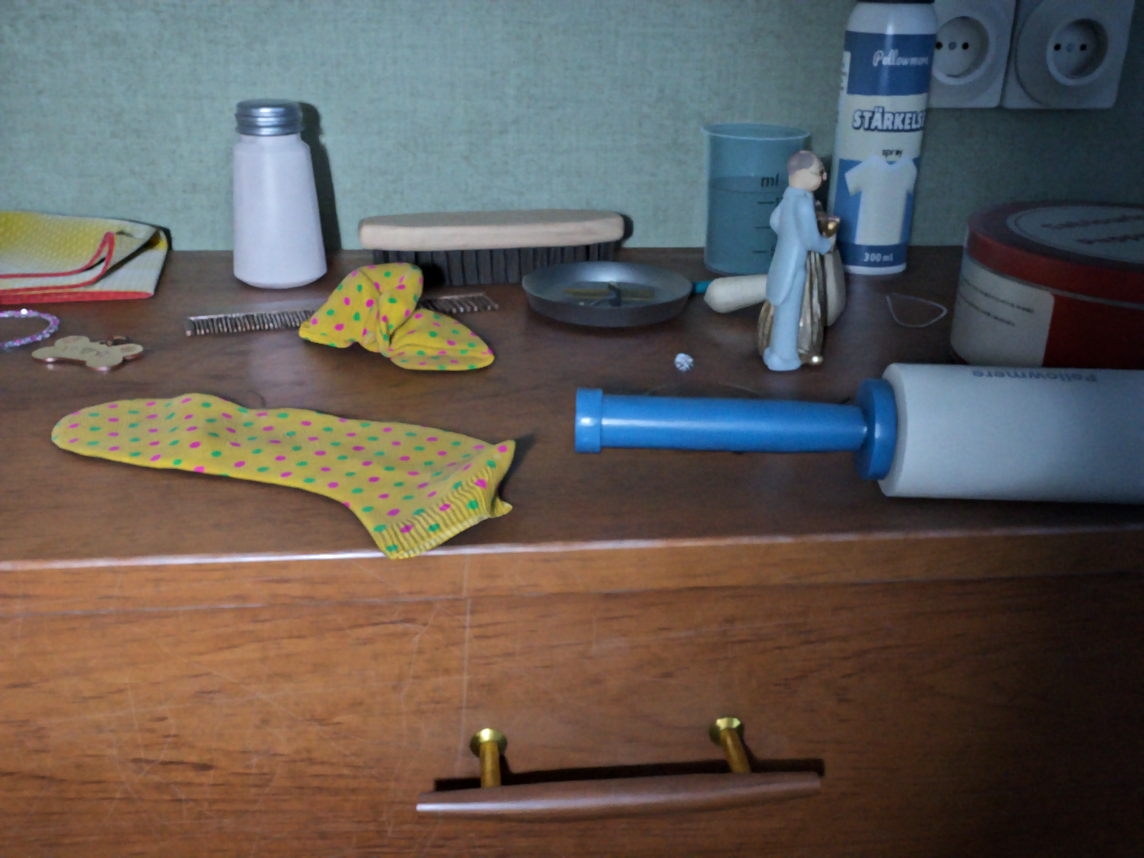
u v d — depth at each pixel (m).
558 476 0.458
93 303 0.664
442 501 0.412
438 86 0.776
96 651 0.416
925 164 0.834
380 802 0.456
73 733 0.428
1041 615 0.455
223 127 0.772
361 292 0.589
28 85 0.748
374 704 0.438
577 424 0.434
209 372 0.561
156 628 0.415
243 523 0.416
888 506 0.439
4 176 0.769
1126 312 0.500
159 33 0.745
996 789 0.488
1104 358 0.510
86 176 0.774
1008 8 0.779
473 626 0.429
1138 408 0.418
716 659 0.447
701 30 0.781
